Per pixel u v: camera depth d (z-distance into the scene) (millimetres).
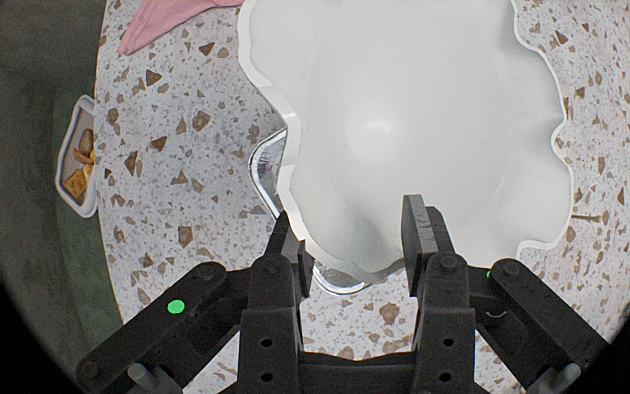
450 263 78
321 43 146
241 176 432
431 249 88
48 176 1226
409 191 189
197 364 67
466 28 176
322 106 166
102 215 425
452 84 200
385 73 207
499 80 180
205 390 381
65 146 1092
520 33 456
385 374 50
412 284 92
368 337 396
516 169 165
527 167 163
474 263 134
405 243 112
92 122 1245
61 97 1327
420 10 173
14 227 888
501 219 151
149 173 434
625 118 431
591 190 416
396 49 194
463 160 191
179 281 77
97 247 1216
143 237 420
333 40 156
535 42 453
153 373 52
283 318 61
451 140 203
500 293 67
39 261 1003
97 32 960
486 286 74
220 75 452
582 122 433
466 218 159
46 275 1022
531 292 62
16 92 1004
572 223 409
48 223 1154
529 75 167
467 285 70
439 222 106
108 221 424
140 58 460
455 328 54
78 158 1172
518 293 63
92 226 1231
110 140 442
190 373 64
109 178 434
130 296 406
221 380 385
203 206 426
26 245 942
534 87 168
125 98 451
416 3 169
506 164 171
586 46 453
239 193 428
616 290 381
